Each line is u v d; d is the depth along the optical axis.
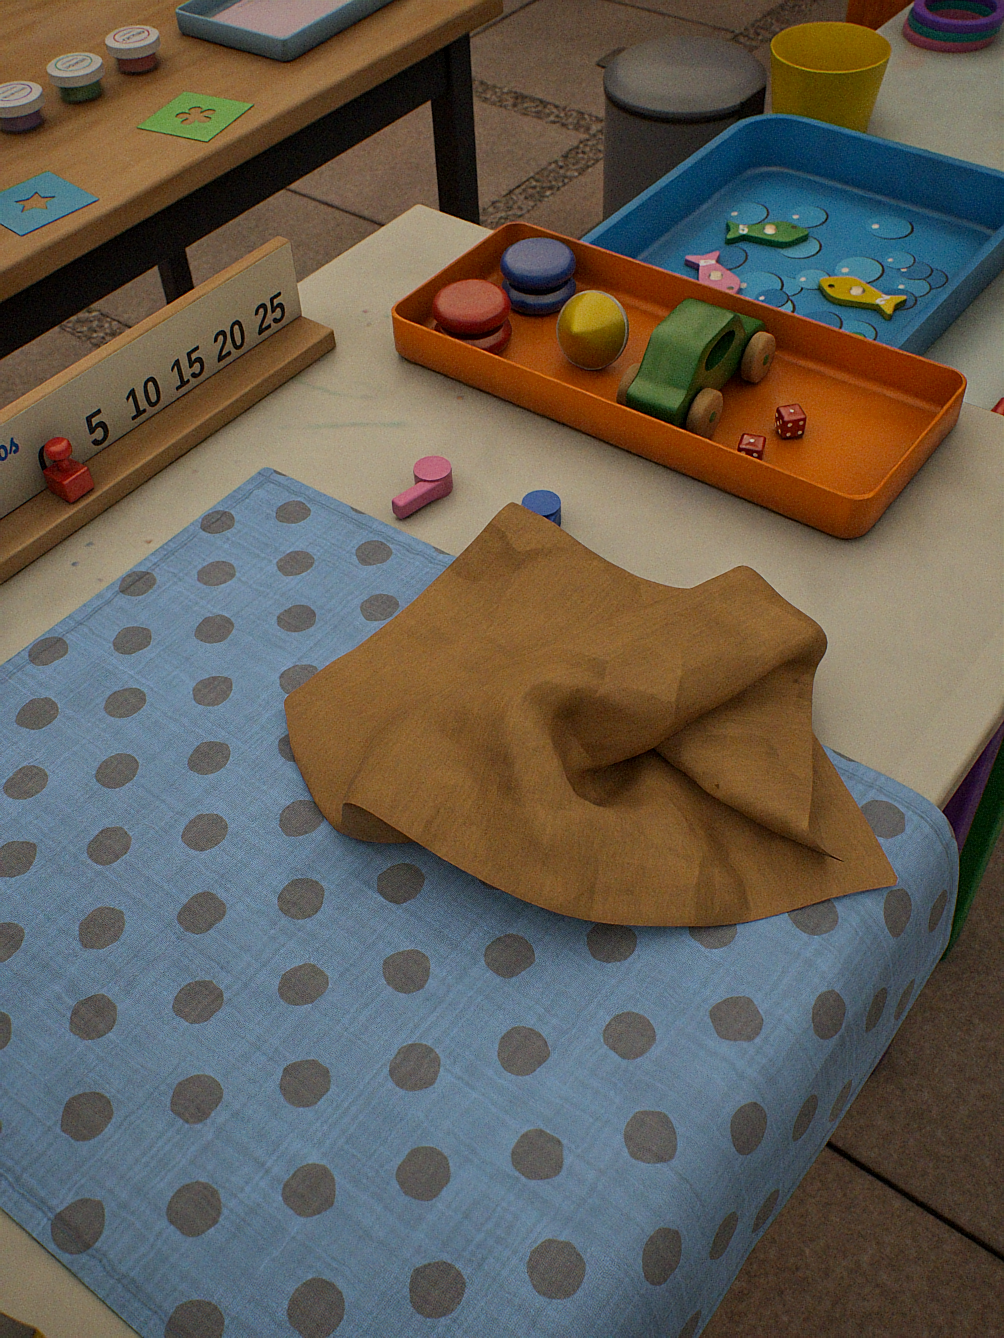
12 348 1.052
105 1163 0.563
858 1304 1.210
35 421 0.814
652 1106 0.567
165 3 1.294
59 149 1.100
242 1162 0.561
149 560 0.816
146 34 1.180
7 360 2.279
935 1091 1.340
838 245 1.313
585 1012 0.600
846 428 0.869
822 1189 1.281
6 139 1.117
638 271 0.959
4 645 0.775
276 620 0.776
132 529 0.838
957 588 0.771
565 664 0.643
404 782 0.626
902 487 0.819
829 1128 0.647
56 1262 0.539
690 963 0.614
